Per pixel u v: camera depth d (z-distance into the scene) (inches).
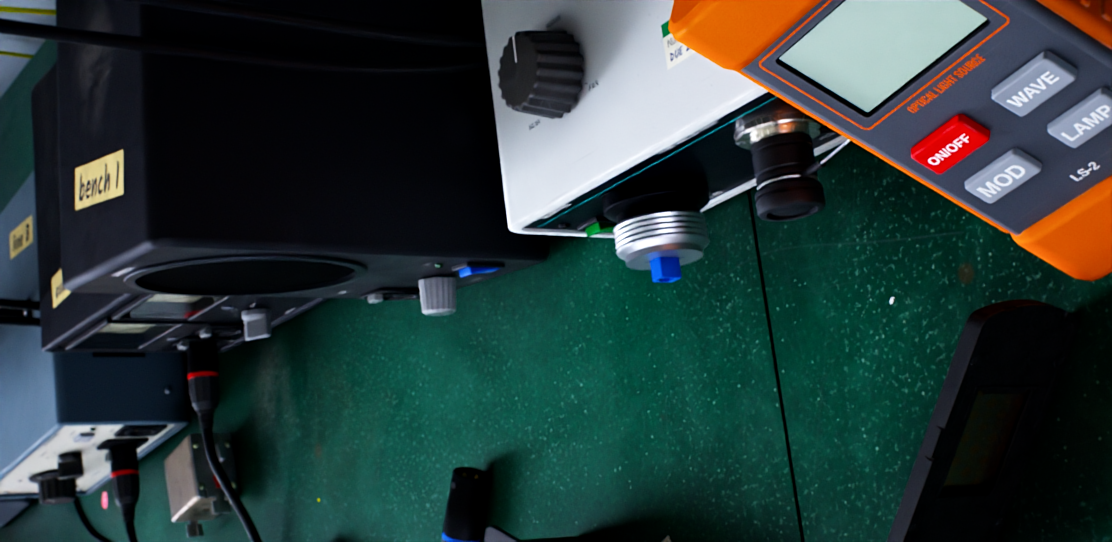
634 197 25.83
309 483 40.98
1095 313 21.71
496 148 31.38
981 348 21.19
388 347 37.77
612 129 25.05
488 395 34.14
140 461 50.78
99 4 30.15
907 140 19.76
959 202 20.60
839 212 25.73
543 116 26.17
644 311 29.81
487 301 34.27
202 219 28.07
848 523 25.39
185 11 28.50
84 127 30.66
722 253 28.05
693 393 28.59
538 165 26.71
